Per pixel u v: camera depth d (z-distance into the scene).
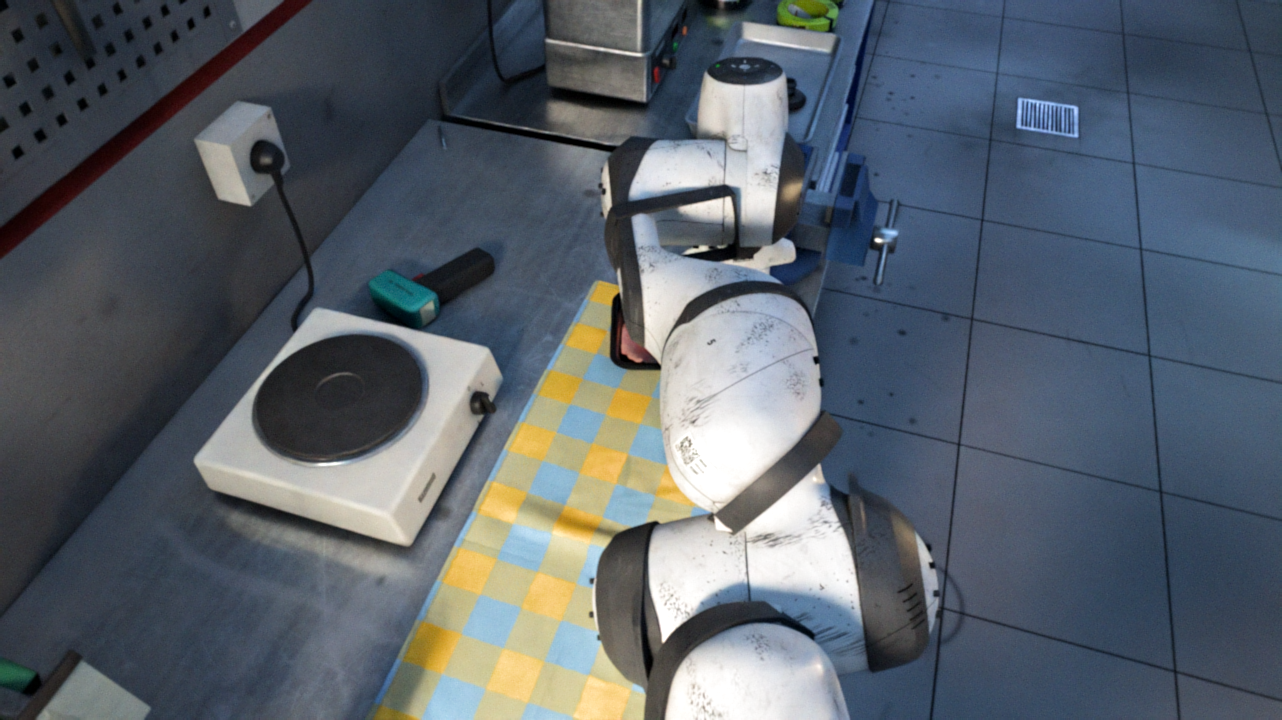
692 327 0.619
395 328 1.106
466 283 1.240
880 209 2.825
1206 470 2.150
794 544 0.553
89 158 0.912
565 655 0.895
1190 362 2.384
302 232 1.283
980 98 3.256
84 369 0.966
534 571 0.958
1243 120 3.154
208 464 0.972
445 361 1.069
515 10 1.753
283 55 1.159
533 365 1.159
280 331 1.202
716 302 0.623
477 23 1.651
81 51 0.809
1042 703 1.775
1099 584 1.949
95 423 0.997
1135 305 2.530
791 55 1.722
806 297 1.243
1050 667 1.824
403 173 1.439
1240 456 2.177
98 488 1.022
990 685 1.800
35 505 0.944
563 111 1.595
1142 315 2.503
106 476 1.030
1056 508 2.079
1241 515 2.065
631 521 1.000
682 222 0.817
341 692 0.872
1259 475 2.140
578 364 1.159
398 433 0.990
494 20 1.696
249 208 1.163
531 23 1.812
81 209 0.916
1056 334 2.455
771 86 0.825
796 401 0.569
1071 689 1.794
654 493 1.025
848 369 2.372
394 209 1.377
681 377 0.592
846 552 0.545
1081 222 2.779
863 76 3.360
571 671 0.884
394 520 0.935
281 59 1.157
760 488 0.550
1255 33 3.568
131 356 1.025
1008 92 3.282
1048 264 2.648
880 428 2.239
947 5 3.735
